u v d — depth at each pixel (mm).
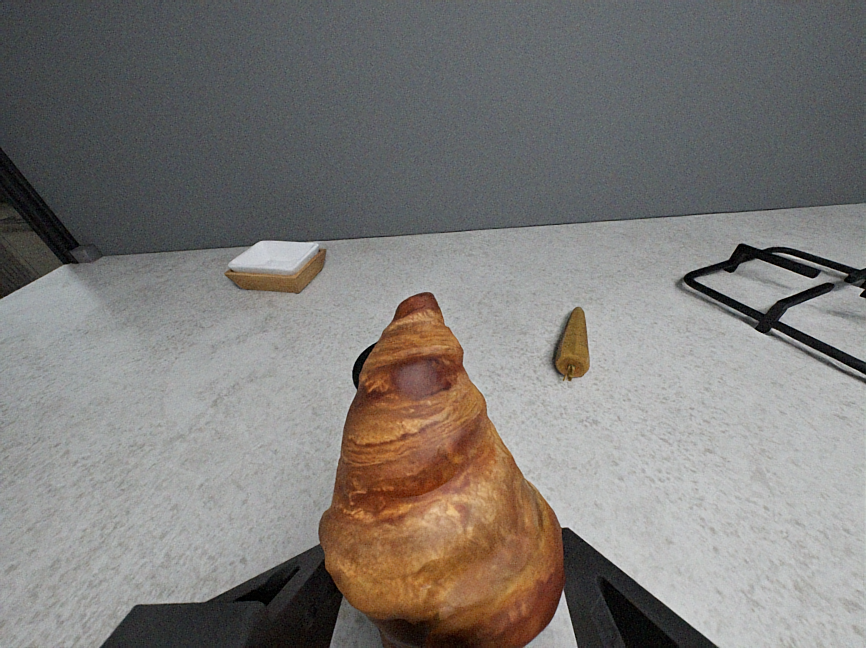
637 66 478
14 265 1520
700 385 305
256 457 274
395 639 79
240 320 436
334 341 389
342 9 429
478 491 84
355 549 81
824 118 529
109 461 279
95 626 192
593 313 402
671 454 254
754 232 552
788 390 295
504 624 71
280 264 515
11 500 257
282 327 418
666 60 474
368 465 84
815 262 443
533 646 175
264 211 597
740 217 605
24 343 425
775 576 192
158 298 497
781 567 195
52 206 579
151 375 361
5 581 213
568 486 240
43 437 303
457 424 86
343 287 489
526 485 102
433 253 563
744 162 568
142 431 302
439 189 581
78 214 590
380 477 81
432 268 520
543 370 332
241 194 576
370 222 616
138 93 480
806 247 500
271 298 477
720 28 454
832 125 536
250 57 457
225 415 311
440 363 92
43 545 229
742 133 539
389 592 76
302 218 607
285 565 94
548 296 437
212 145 526
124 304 489
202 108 494
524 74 480
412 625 78
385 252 578
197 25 435
